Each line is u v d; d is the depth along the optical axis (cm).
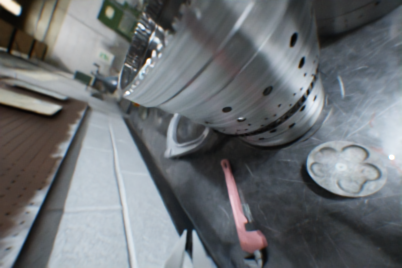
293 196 30.5
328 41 34.2
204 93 13.8
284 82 16.3
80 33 412.3
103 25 434.0
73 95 158.2
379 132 24.3
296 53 14.8
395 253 20.0
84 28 413.2
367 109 26.1
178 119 71.0
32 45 297.7
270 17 10.4
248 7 9.0
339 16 29.9
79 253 28.0
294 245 28.1
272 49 12.9
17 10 321.4
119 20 410.8
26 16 350.2
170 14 27.8
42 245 26.6
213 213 43.9
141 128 120.2
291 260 27.8
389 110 24.2
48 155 45.7
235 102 16.4
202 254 7.9
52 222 30.9
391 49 26.1
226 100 15.9
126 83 22.2
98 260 28.2
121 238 34.3
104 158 64.4
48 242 27.4
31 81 134.7
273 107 19.0
